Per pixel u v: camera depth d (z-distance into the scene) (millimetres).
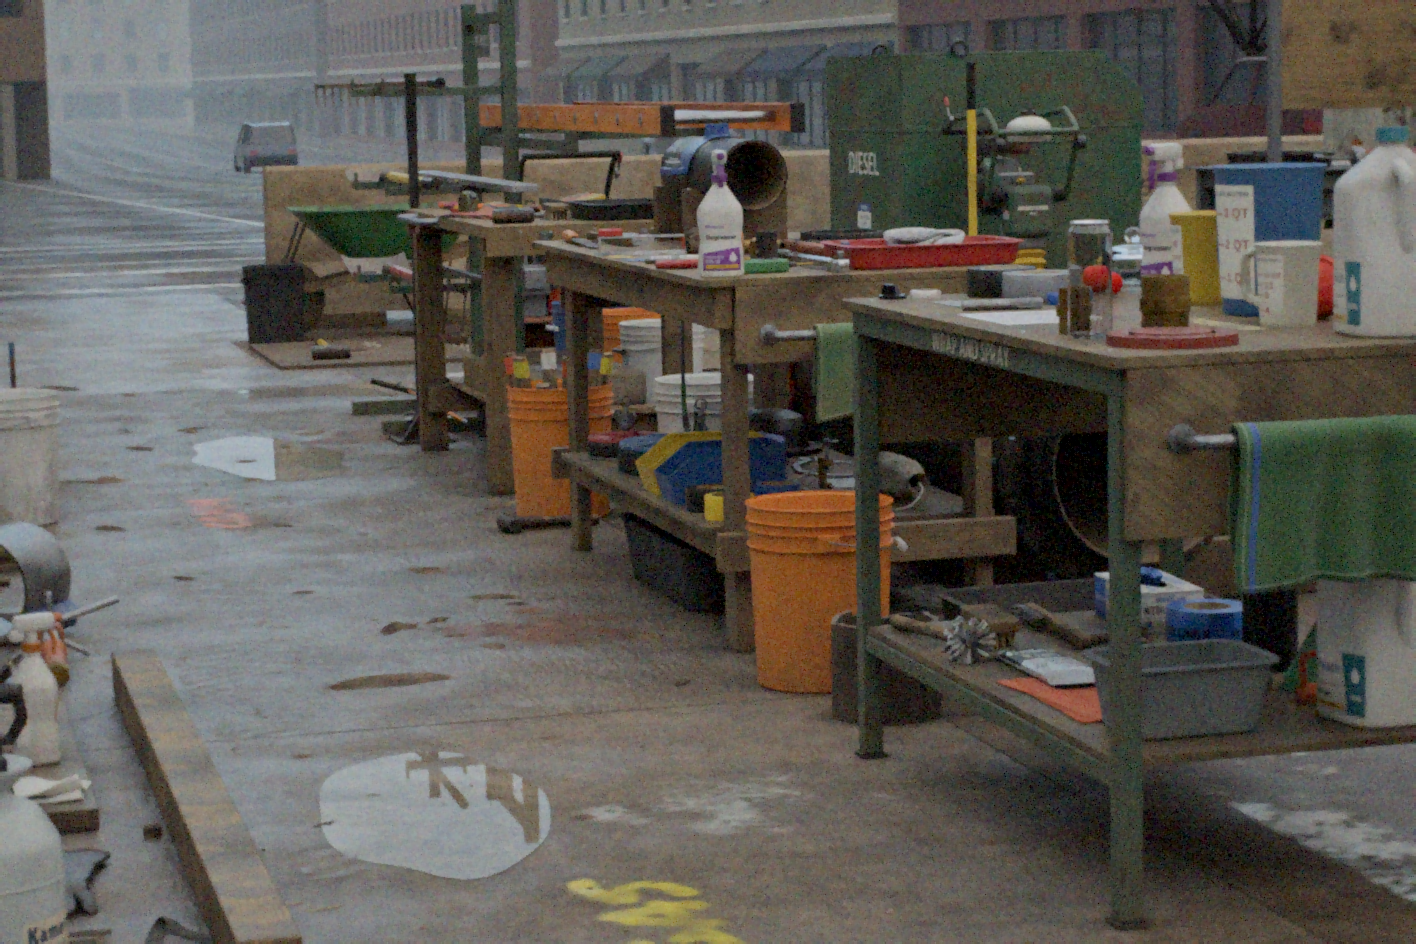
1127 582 4420
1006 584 7092
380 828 5183
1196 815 5148
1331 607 4677
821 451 7999
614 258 7338
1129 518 4388
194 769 5252
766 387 8482
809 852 4962
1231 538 4379
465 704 6204
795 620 6212
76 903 4735
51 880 4081
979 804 5260
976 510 6787
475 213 9745
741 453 6638
